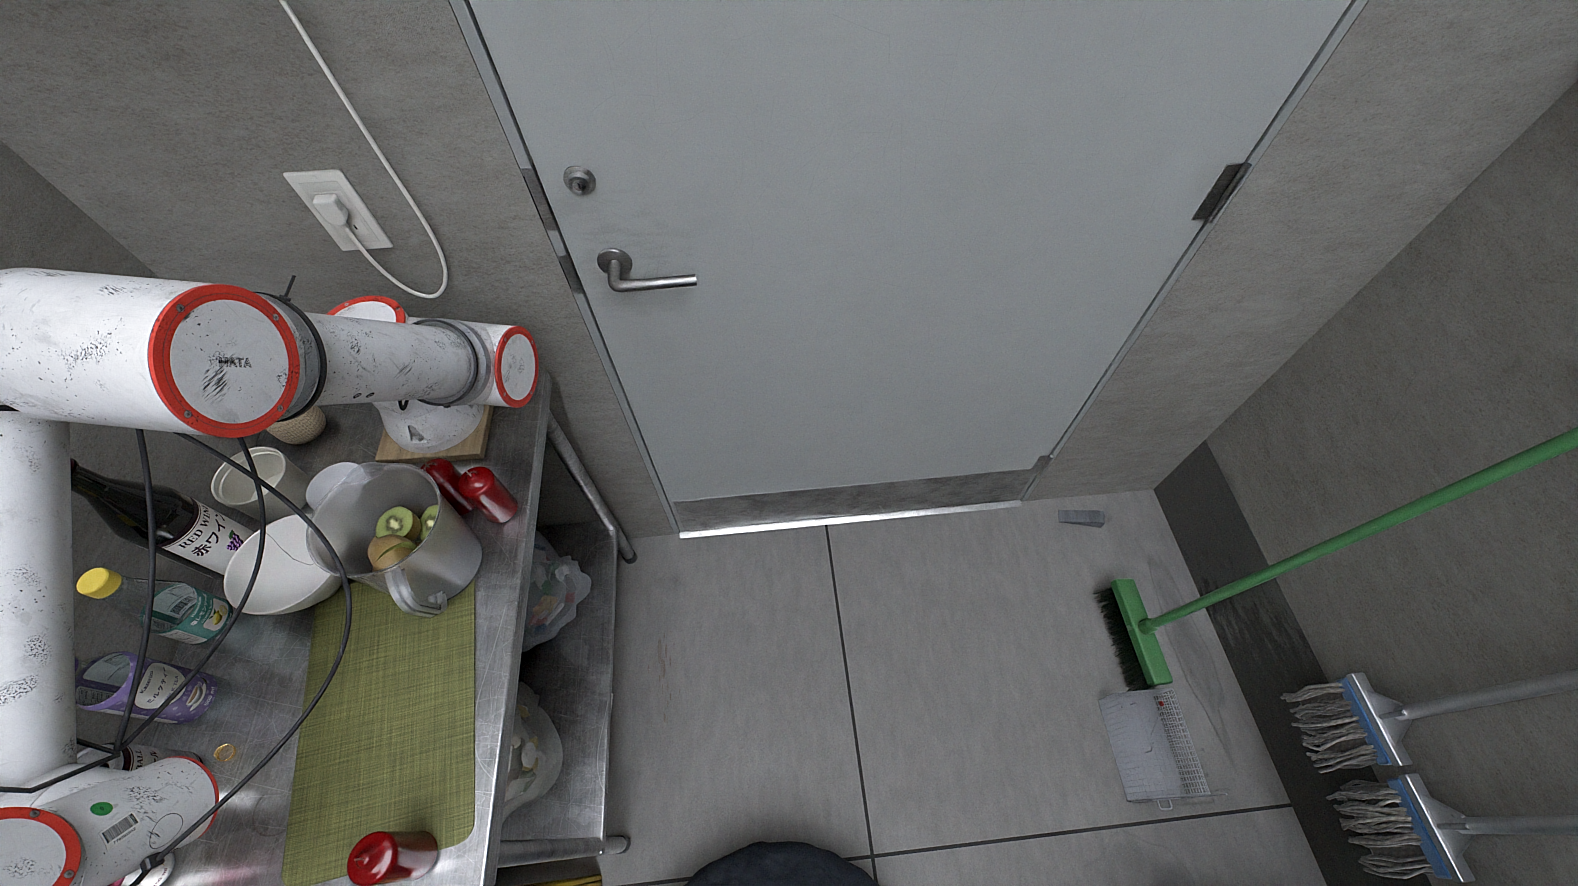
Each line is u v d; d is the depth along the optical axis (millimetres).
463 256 925
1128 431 1581
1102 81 801
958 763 1527
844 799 1488
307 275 926
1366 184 983
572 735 1348
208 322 459
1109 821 1466
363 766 793
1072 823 1464
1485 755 1058
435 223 874
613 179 848
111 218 819
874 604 1725
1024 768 1521
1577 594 917
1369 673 1254
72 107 702
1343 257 1119
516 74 722
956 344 1221
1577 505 907
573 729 1354
